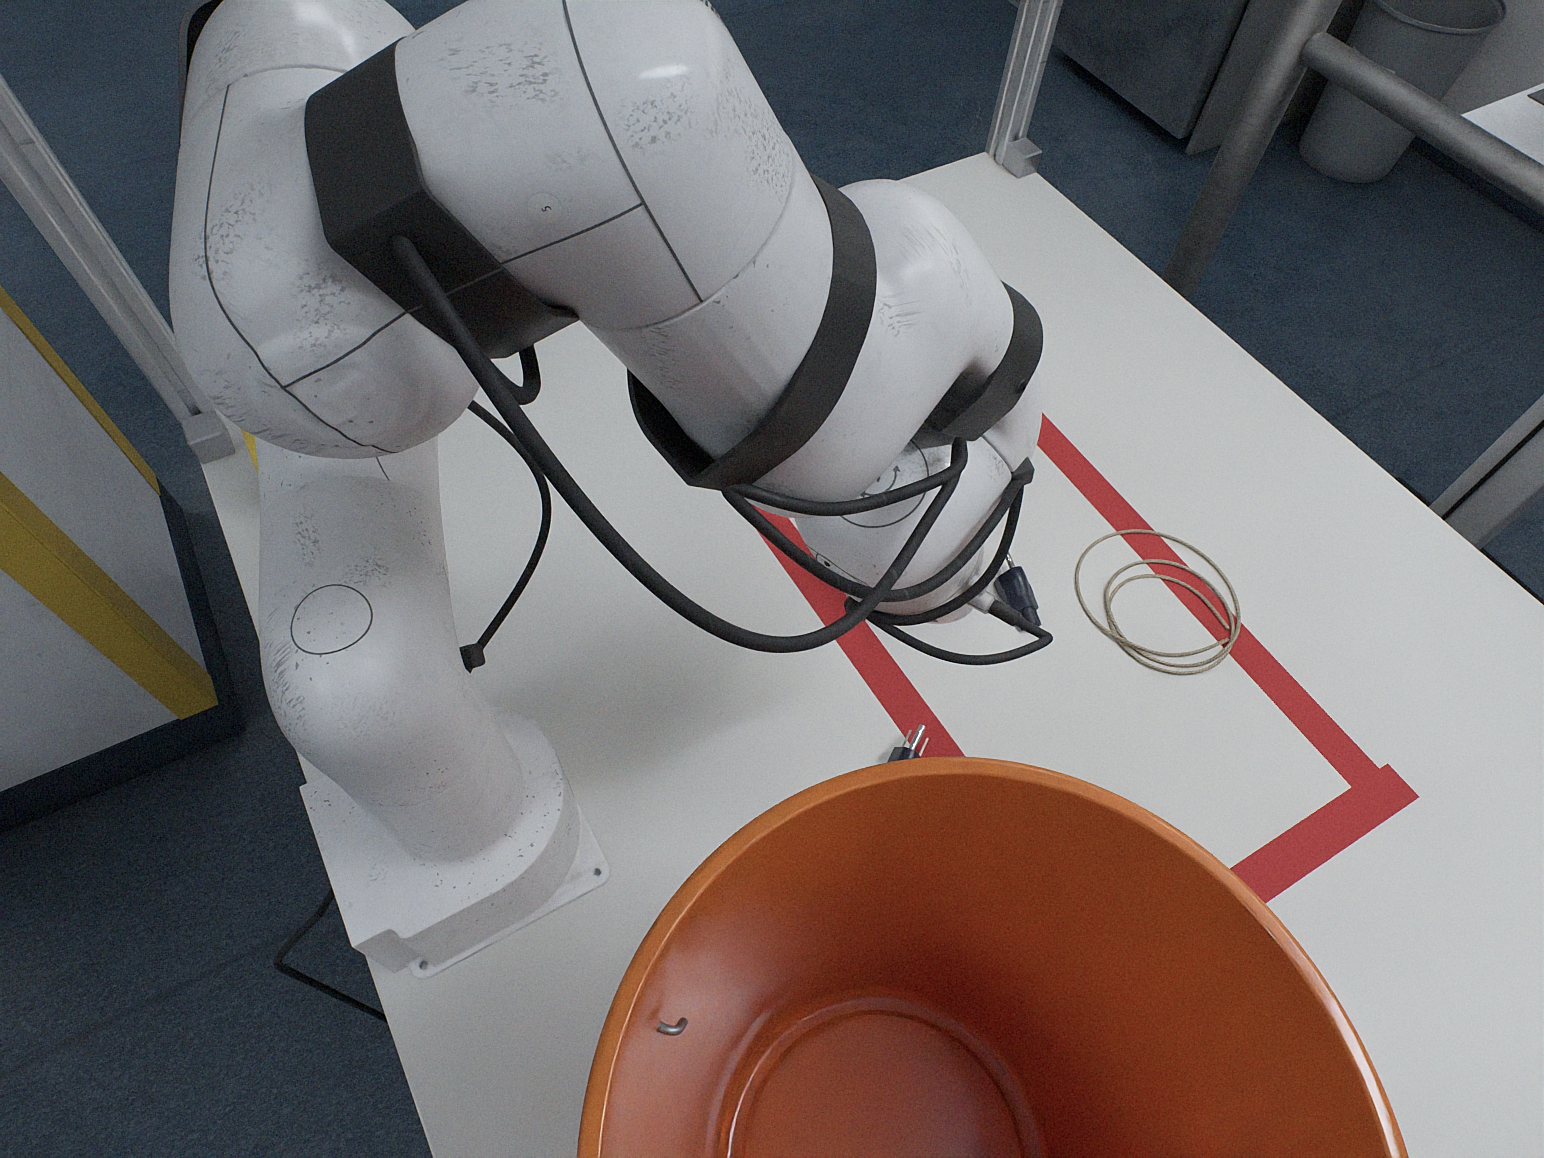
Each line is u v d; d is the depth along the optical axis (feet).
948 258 1.039
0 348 3.992
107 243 2.119
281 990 4.283
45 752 4.359
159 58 8.393
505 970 1.880
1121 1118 1.477
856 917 1.544
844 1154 1.713
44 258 6.904
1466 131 2.925
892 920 1.581
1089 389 2.828
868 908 1.523
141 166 7.541
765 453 0.991
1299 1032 1.088
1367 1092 1.003
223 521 2.449
